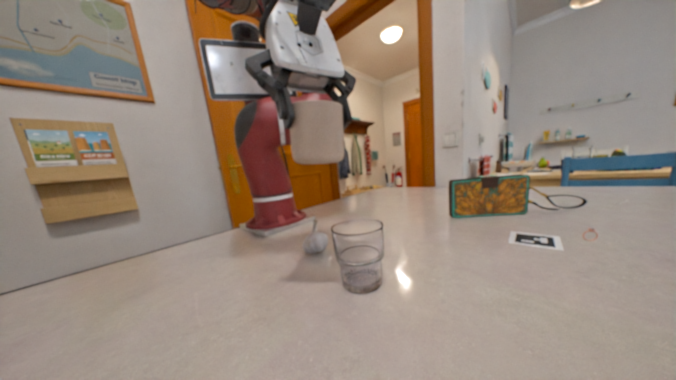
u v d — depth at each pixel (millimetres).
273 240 564
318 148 270
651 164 1035
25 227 816
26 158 806
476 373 173
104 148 945
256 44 611
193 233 1232
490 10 1556
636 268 286
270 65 279
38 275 844
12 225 796
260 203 655
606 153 1886
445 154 1198
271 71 281
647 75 2383
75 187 897
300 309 274
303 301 290
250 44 607
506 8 2312
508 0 2326
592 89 2666
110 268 486
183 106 1167
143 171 1059
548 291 260
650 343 182
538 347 189
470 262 347
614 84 2546
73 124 885
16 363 234
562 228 445
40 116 829
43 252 850
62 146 860
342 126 291
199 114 1225
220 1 357
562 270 299
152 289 368
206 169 1266
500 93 2114
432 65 1138
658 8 2257
